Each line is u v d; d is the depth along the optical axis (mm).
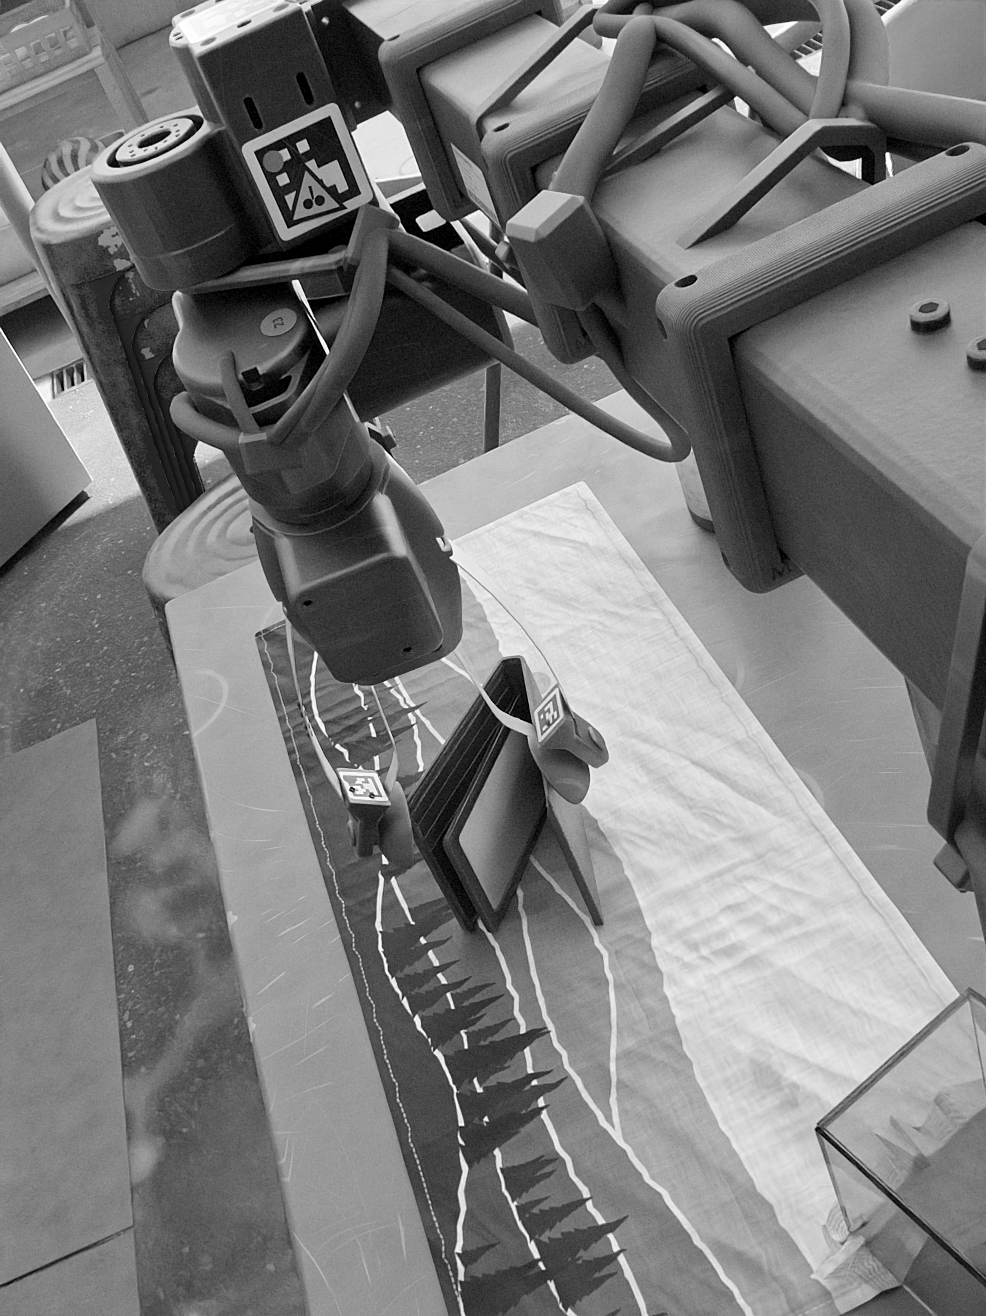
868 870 647
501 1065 635
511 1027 648
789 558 230
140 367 1917
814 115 232
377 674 541
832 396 185
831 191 229
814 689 740
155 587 1603
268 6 393
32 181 3580
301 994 705
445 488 1000
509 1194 588
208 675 930
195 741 884
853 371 187
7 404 2611
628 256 241
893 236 202
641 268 237
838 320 197
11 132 5068
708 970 635
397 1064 654
